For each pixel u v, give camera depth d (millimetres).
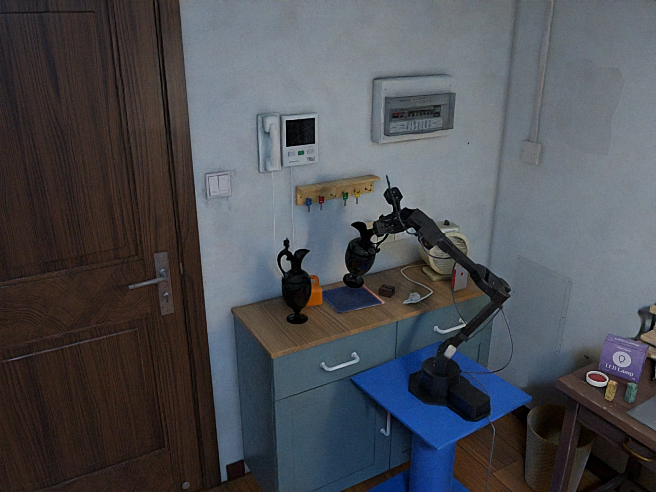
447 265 2426
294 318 2069
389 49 2140
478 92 2421
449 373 1885
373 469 2334
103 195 1805
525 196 2521
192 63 1805
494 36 2366
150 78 1757
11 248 1720
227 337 2199
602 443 2395
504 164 2593
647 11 1903
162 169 1867
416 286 2332
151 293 1988
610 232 2185
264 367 1981
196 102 1851
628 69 2001
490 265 2792
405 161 2348
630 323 2180
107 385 2021
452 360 1955
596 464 2427
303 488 2174
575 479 2288
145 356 2067
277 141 1967
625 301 2182
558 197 2368
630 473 2197
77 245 1815
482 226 2697
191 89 1830
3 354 1816
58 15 1585
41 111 1642
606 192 2169
